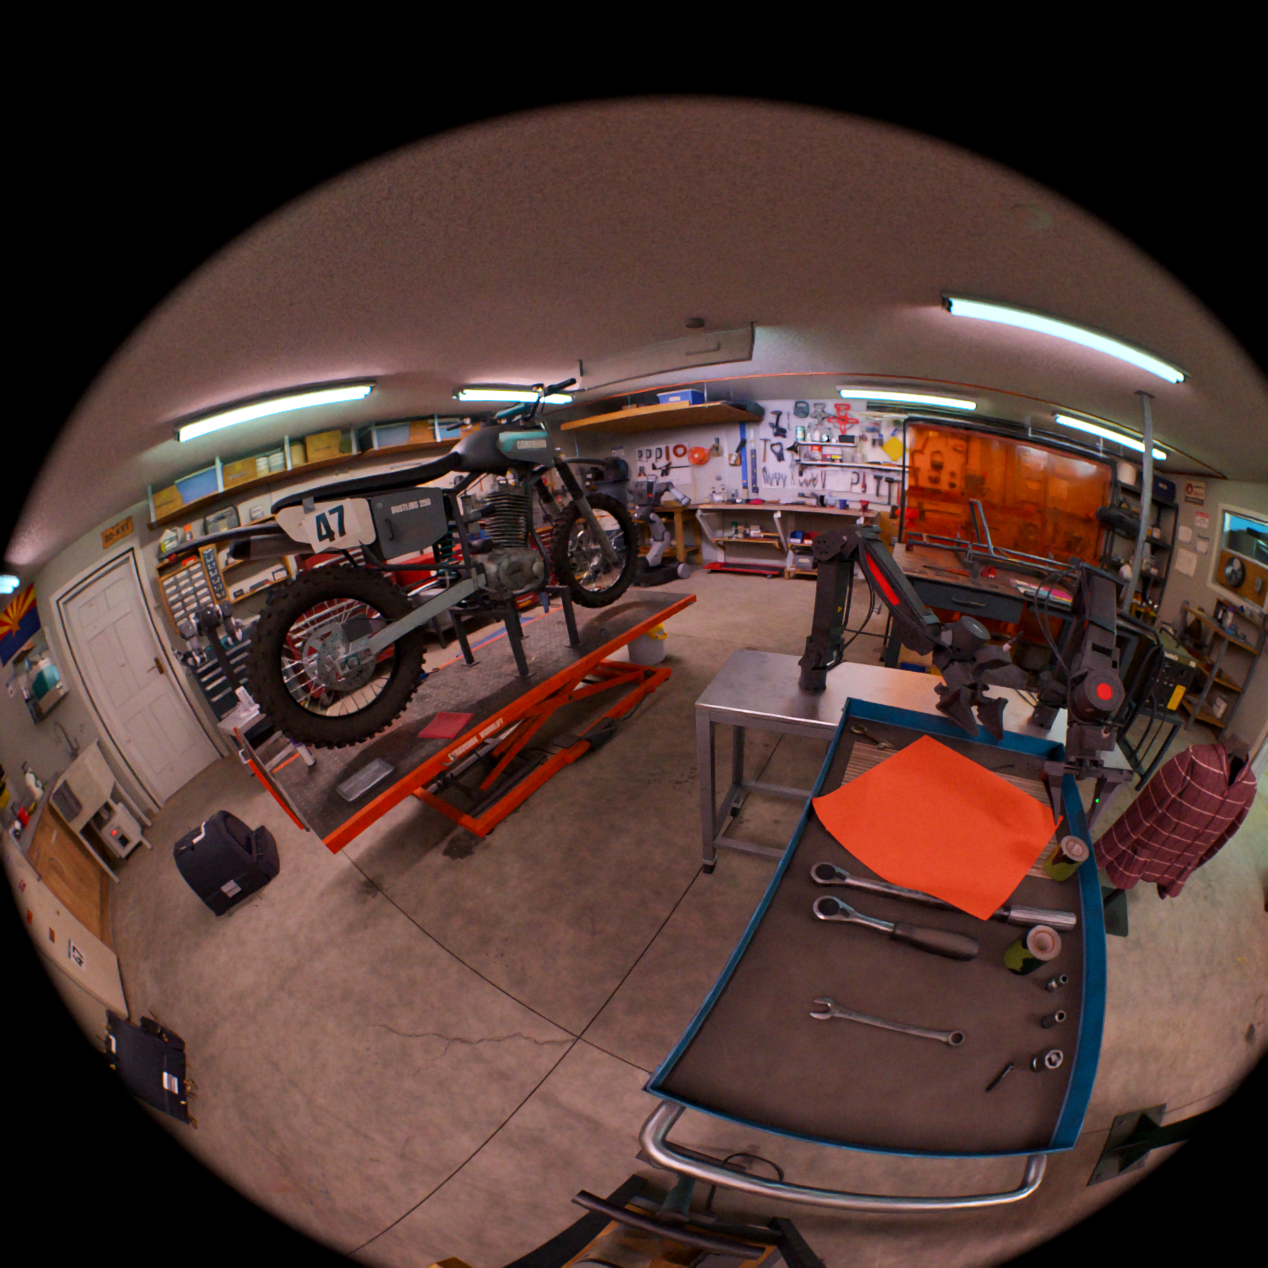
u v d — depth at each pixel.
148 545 1.038
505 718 1.433
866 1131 0.186
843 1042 0.279
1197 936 0.557
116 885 0.740
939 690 0.574
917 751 0.645
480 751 1.983
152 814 1.370
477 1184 0.366
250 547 0.759
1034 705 0.776
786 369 2.403
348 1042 0.690
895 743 0.671
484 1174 0.406
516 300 0.964
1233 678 1.275
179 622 1.430
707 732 0.975
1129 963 0.661
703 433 4.269
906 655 2.170
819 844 0.505
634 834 1.529
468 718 1.388
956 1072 0.217
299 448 1.717
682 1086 0.256
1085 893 0.342
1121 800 1.305
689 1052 0.288
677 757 1.918
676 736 2.060
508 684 1.613
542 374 2.188
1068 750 0.417
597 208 0.391
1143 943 0.693
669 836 1.513
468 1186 0.351
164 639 1.406
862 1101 0.217
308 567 2.122
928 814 0.523
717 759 1.889
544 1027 0.871
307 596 0.906
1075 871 0.383
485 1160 0.452
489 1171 0.420
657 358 1.819
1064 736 0.723
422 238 0.320
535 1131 0.571
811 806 0.564
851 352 1.806
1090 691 0.364
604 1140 0.567
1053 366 1.024
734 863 1.385
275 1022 0.643
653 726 2.146
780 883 0.459
